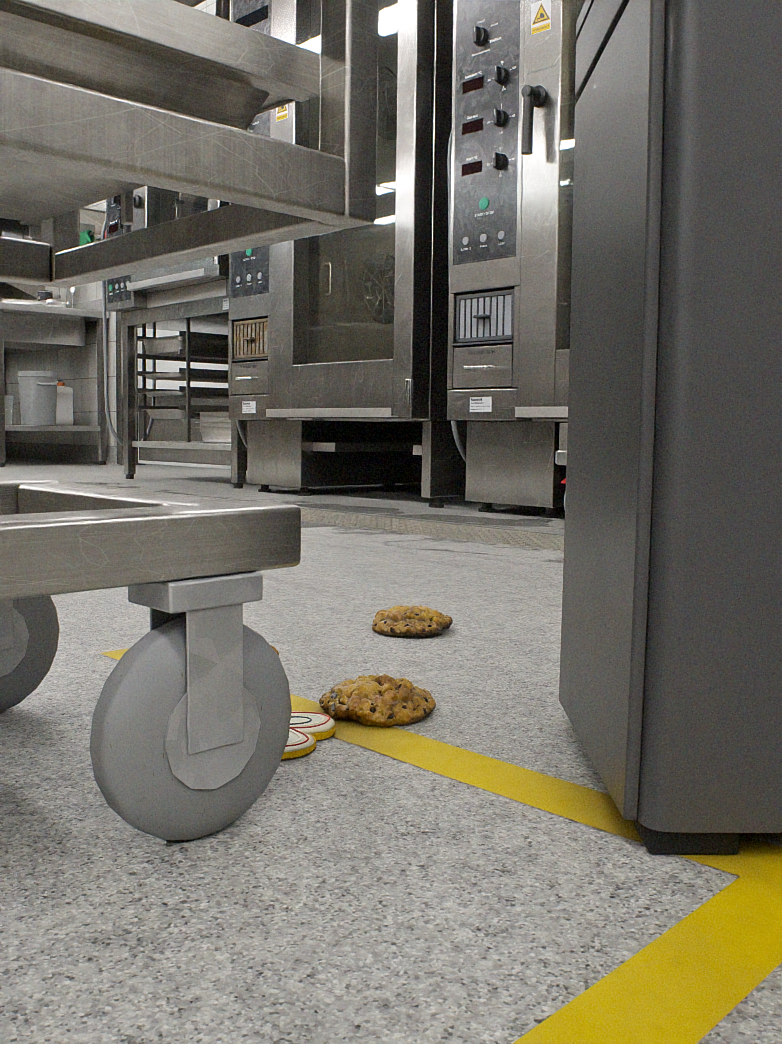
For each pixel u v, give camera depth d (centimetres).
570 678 69.7
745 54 46.3
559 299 235.0
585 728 63.5
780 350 47.7
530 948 41.7
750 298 47.5
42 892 46.0
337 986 38.6
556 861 50.5
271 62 50.6
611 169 57.4
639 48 50.1
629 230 52.6
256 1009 36.9
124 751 48.1
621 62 54.6
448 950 41.5
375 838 53.2
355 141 52.4
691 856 50.9
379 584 141.2
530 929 43.4
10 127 38.8
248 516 51.7
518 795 59.6
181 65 49.0
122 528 46.3
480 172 249.4
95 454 579.6
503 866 49.8
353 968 40.0
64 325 549.9
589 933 43.0
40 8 41.5
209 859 50.1
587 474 64.4
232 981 38.8
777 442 48.1
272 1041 34.9
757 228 47.1
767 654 49.2
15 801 57.3
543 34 231.5
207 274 348.8
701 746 49.7
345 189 52.3
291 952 41.2
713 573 48.9
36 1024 35.5
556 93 230.0
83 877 47.7
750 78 46.4
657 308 49.1
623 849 52.0
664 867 49.8
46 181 59.4
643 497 50.1
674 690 49.5
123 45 45.9
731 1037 35.2
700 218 47.1
